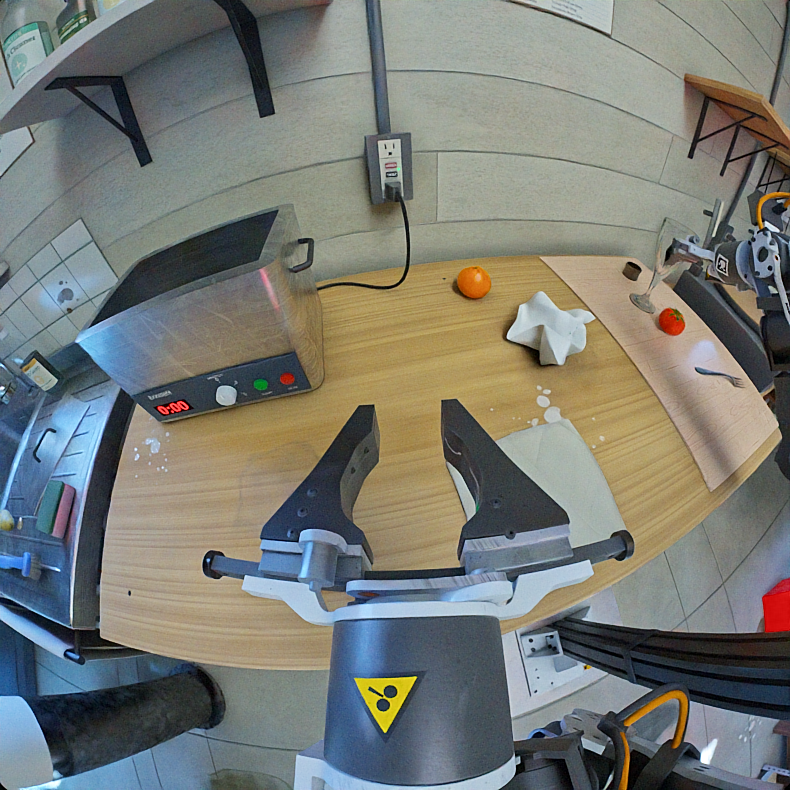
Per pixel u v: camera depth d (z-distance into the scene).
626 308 0.442
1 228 0.175
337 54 0.228
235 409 0.363
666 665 0.151
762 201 0.108
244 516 0.277
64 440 0.347
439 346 0.405
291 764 0.475
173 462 0.317
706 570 0.725
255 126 0.290
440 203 0.462
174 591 0.220
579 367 0.368
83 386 0.439
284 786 0.398
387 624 0.060
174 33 0.111
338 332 0.437
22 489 0.276
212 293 0.218
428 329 0.427
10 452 0.440
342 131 0.331
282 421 0.347
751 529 0.740
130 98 0.173
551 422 0.321
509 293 0.474
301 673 0.733
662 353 0.371
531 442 0.303
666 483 0.254
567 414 0.326
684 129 0.286
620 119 0.309
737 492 0.886
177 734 0.367
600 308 0.441
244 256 0.358
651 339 0.391
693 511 0.225
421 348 0.405
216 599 0.220
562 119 0.328
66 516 0.257
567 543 0.084
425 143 0.367
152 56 0.136
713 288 0.430
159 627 0.191
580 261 0.543
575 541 0.234
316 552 0.081
